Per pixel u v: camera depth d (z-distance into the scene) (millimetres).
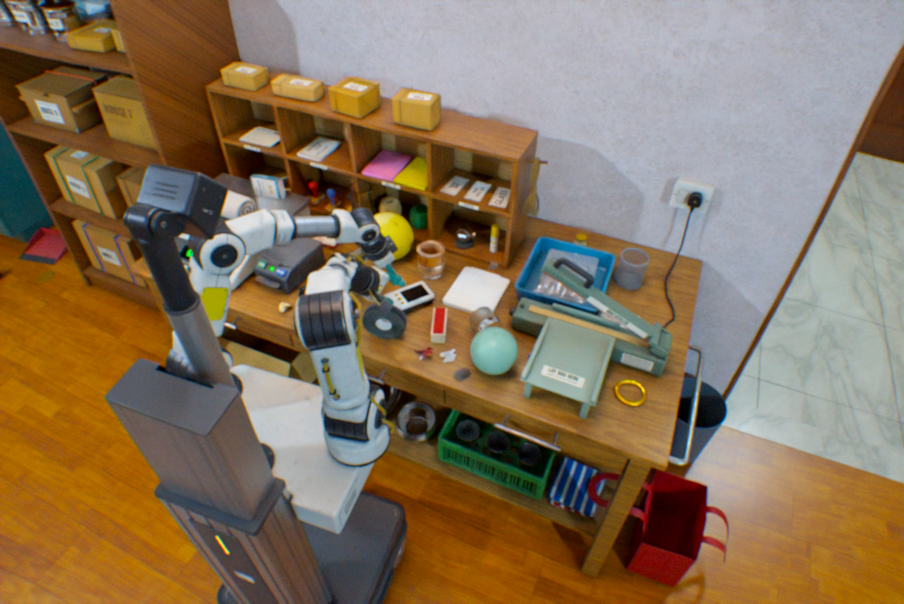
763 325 1846
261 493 998
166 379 867
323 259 1714
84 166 2180
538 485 1730
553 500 1783
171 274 772
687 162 1619
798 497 1985
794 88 1381
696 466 2083
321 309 880
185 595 1700
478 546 1853
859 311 2710
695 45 1419
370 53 1812
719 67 1427
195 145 1948
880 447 2134
